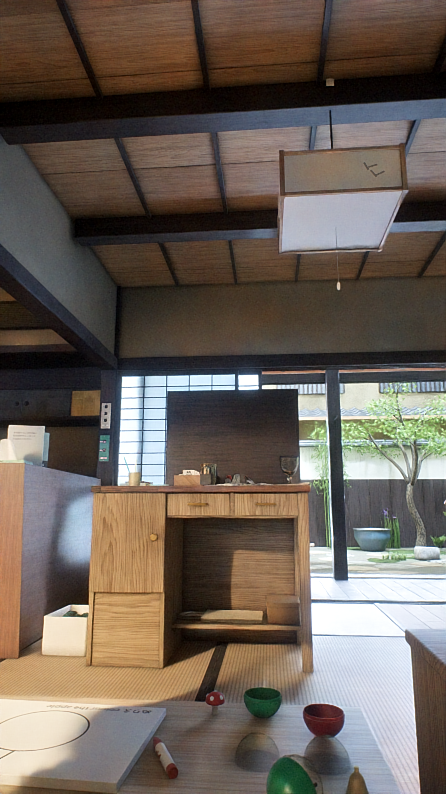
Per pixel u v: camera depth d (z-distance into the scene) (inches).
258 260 149.91
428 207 120.42
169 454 111.04
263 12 74.89
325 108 86.06
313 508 351.61
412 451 329.06
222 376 160.06
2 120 90.54
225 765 20.30
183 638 101.68
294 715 25.20
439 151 104.15
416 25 76.89
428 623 117.00
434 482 348.09
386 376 205.46
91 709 25.01
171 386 160.18
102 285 151.88
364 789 17.47
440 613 128.15
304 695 72.03
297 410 110.46
